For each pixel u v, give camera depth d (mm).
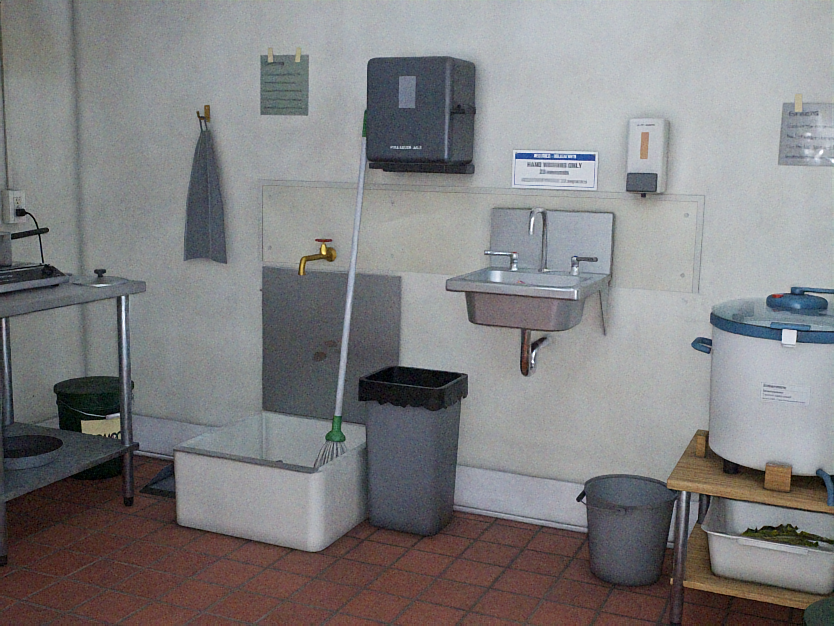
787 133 2865
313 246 3550
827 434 2421
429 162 3098
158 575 2874
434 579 2886
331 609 2684
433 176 3328
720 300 3008
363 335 3510
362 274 3477
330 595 2768
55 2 3751
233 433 3506
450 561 3015
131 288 3257
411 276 3413
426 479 3162
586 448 3246
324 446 3347
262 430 3680
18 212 3598
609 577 2880
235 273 3703
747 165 2923
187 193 3739
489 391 3356
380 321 3474
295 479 3036
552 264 3180
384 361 3490
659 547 2859
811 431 2419
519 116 3180
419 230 3374
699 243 3006
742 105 2905
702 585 2535
